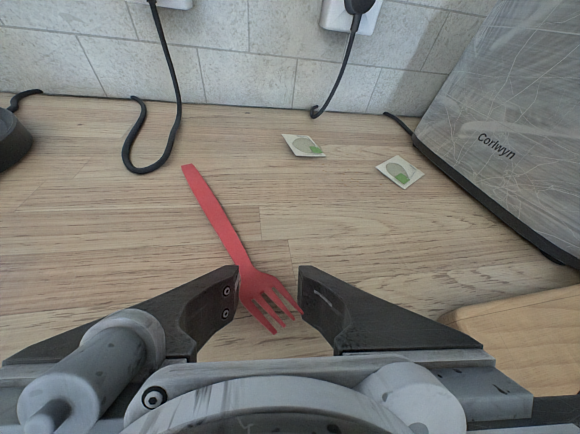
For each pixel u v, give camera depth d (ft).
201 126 0.949
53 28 0.833
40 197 0.565
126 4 0.814
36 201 0.554
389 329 0.204
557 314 0.419
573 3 0.514
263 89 1.113
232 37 0.935
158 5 0.750
